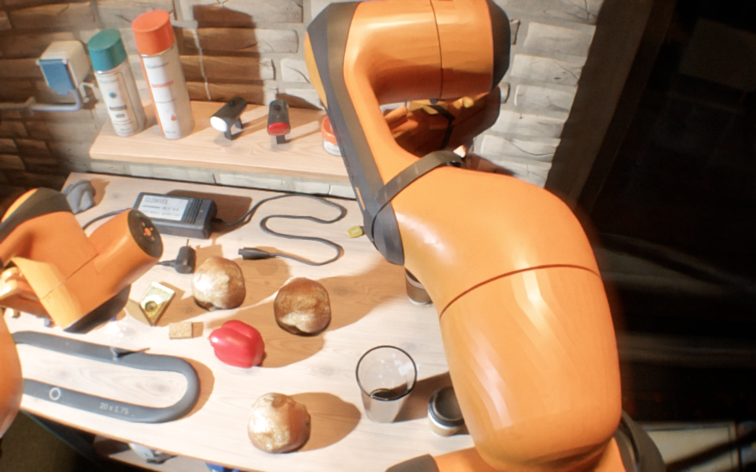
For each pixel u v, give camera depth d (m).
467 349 0.329
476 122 0.709
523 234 0.338
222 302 1.001
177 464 1.319
